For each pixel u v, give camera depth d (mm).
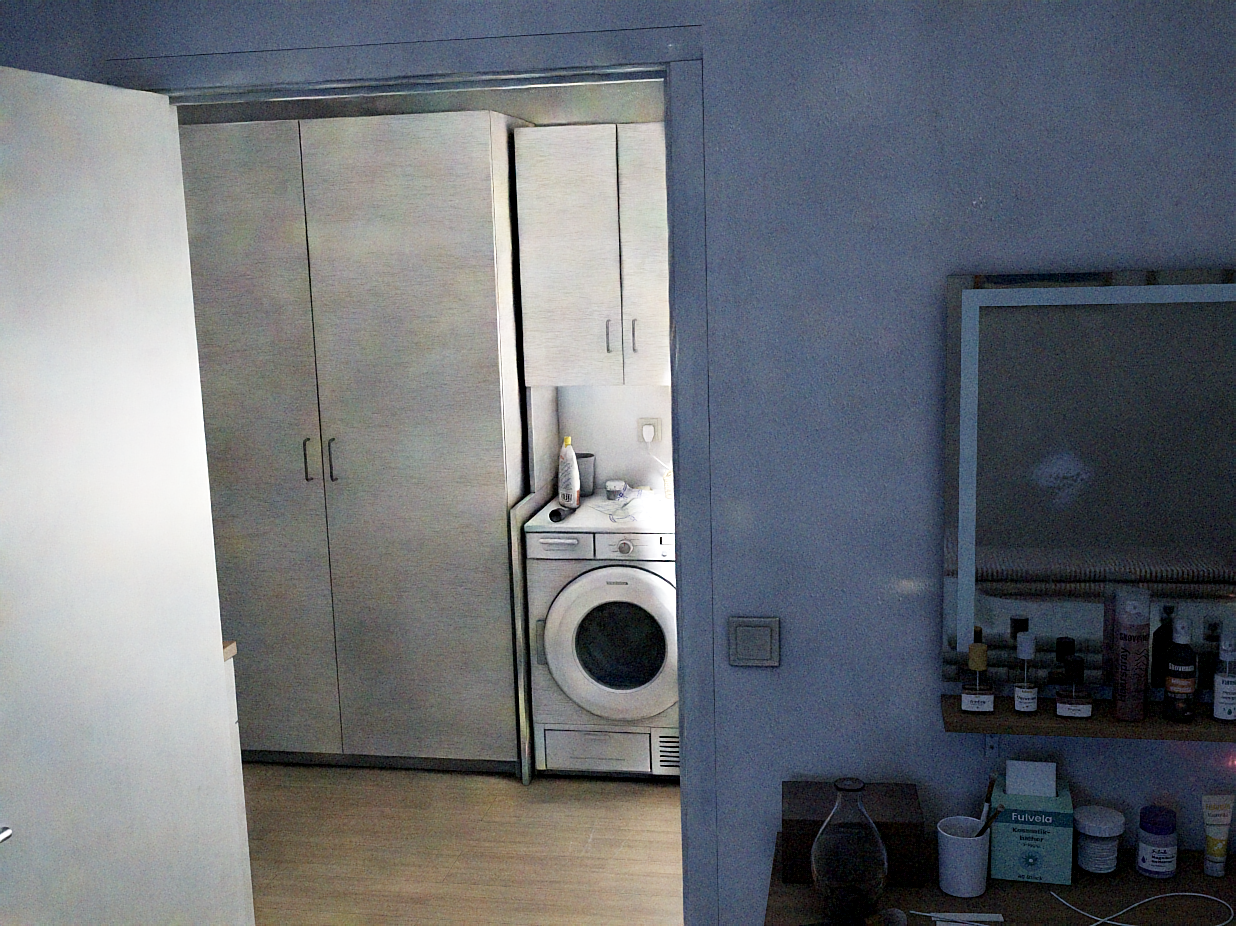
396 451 4237
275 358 4254
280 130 4119
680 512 2170
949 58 1971
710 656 2199
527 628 4301
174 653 2226
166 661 2200
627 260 4196
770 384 2103
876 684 2158
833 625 2153
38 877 1859
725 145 2050
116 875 2054
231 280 4234
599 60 2064
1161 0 1906
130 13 2182
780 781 2216
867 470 2099
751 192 2056
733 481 2141
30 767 1841
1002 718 2029
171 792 2217
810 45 2002
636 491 4544
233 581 4420
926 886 2019
